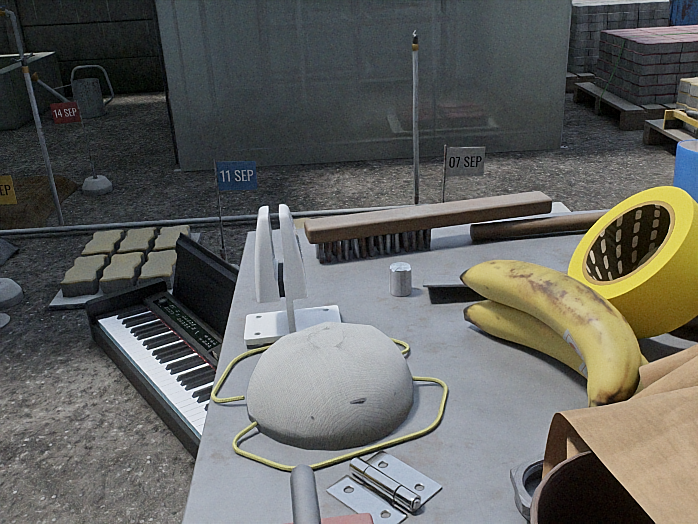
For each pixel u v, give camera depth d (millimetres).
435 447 455
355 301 646
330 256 726
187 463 1655
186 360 1900
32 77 5160
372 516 401
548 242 747
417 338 581
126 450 1709
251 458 454
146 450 1706
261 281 559
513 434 463
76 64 6035
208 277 2102
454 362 545
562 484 310
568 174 3480
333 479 433
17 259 2842
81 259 2605
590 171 3505
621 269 597
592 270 578
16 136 4848
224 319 2027
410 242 754
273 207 3256
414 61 2807
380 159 3886
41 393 1953
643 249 595
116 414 1846
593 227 603
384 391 467
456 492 417
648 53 4087
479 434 465
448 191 3337
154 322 2104
